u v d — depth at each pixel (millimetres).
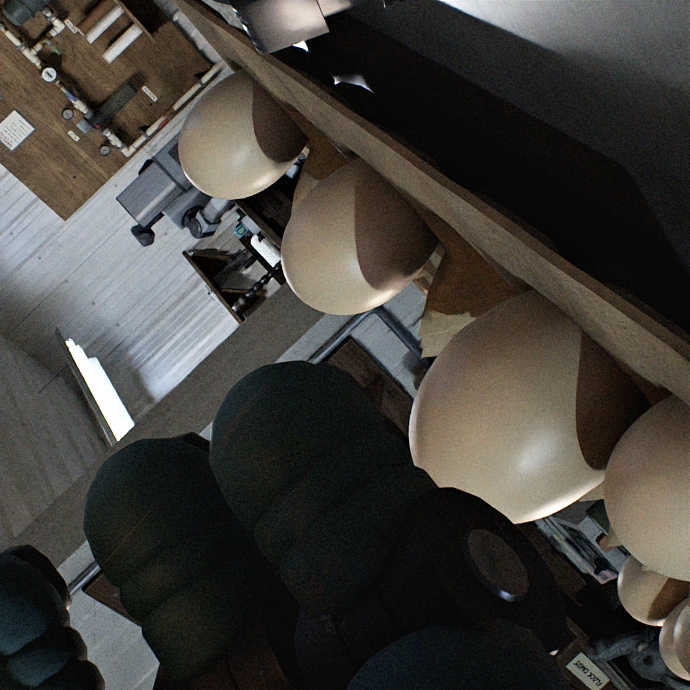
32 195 6477
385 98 372
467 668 73
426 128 355
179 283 7160
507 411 250
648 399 252
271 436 83
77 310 6921
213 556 95
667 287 265
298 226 335
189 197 5710
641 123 197
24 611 99
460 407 255
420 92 322
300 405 84
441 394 260
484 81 258
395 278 335
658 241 245
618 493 229
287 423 83
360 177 332
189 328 6966
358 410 85
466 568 78
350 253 327
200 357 6732
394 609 78
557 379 249
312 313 2119
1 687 96
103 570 99
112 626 2266
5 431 5342
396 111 374
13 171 6323
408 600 77
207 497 97
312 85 309
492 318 264
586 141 231
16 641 97
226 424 85
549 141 253
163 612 94
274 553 84
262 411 84
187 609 94
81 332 7026
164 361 6913
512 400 250
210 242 7113
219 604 93
